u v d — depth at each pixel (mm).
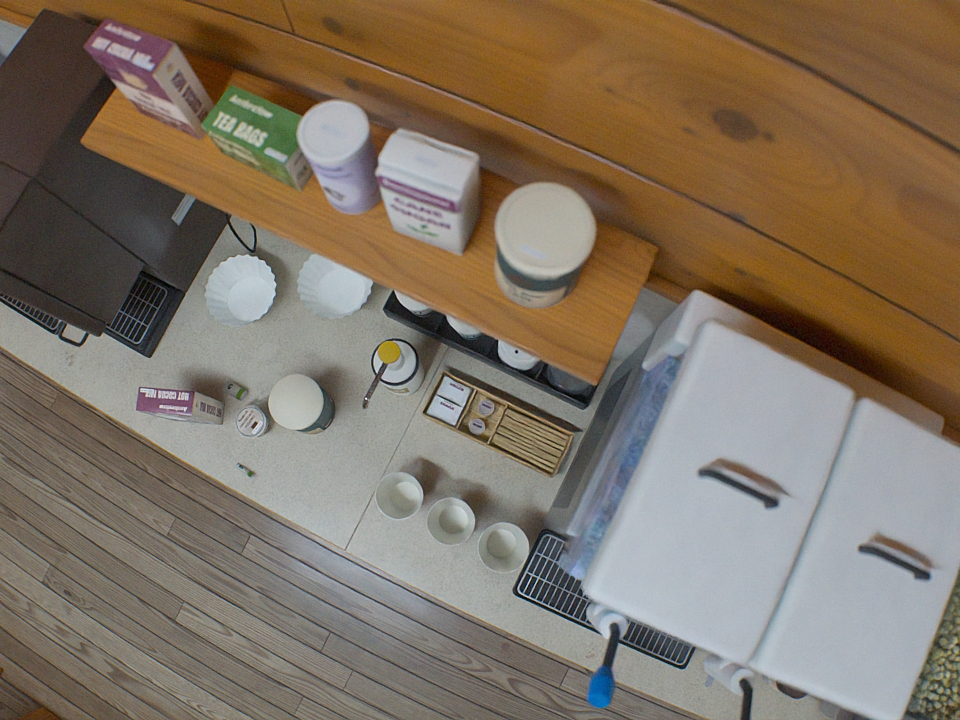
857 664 652
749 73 532
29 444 2326
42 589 2216
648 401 905
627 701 2156
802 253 753
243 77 925
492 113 797
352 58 813
